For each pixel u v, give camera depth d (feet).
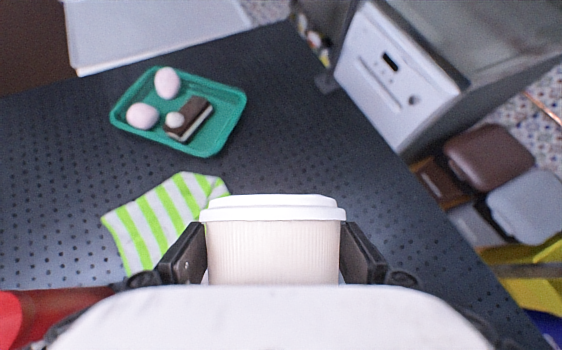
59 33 3.803
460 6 2.651
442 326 0.172
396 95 2.794
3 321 0.809
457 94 2.303
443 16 2.557
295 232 0.362
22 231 1.531
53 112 1.933
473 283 1.516
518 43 2.415
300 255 0.360
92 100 2.002
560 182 3.114
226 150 1.852
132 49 2.547
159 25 2.733
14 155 1.756
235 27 2.776
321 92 2.152
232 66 2.243
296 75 2.229
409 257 1.581
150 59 2.235
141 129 1.830
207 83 1.996
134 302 0.191
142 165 1.766
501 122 3.850
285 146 1.891
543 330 3.085
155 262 1.464
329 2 3.444
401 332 0.165
